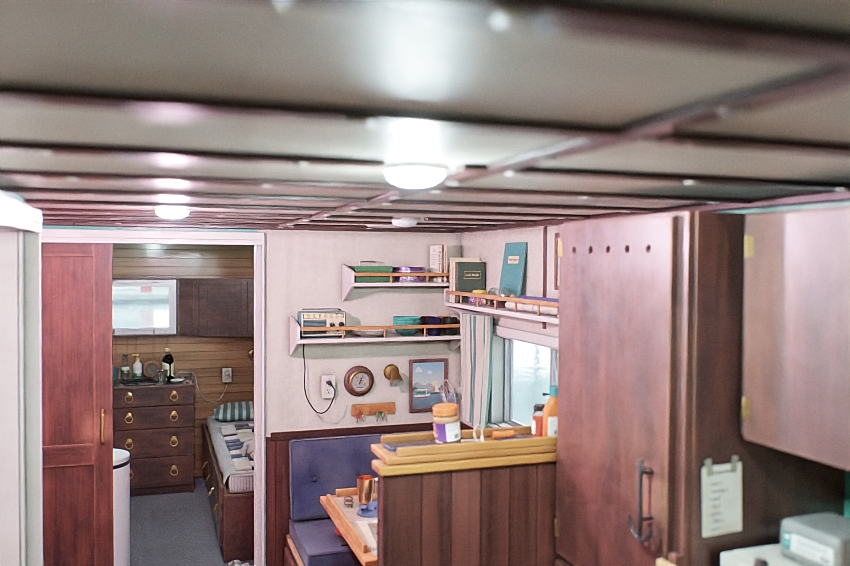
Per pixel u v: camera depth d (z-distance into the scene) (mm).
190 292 6343
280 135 1112
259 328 4013
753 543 1839
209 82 780
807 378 1604
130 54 674
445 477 2221
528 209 2669
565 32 560
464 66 709
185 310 6347
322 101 871
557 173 1473
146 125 1035
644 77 746
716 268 1785
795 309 1635
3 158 1386
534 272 3524
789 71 716
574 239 2205
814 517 1753
